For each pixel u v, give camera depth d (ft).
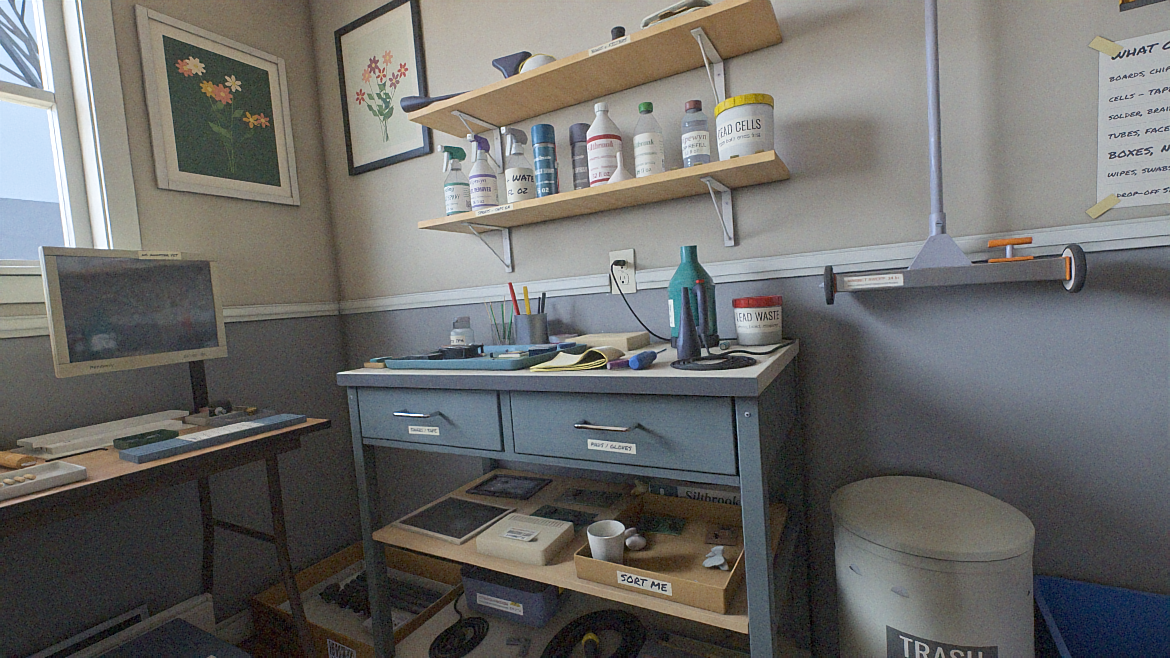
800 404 3.757
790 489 3.689
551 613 4.288
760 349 3.239
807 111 3.564
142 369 4.553
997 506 2.690
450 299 5.329
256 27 5.539
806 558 3.682
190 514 4.828
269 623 5.026
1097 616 2.953
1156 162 2.751
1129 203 2.816
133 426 4.030
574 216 4.555
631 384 2.605
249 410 4.290
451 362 3.378
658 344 4.058
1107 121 2.830
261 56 5.523
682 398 2.542
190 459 3.197
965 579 2.412
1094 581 3.033
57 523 4.043
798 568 3.711
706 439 2.500
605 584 2.923
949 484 3.010
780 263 3.694
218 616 4.997
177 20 4.852
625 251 4.323
